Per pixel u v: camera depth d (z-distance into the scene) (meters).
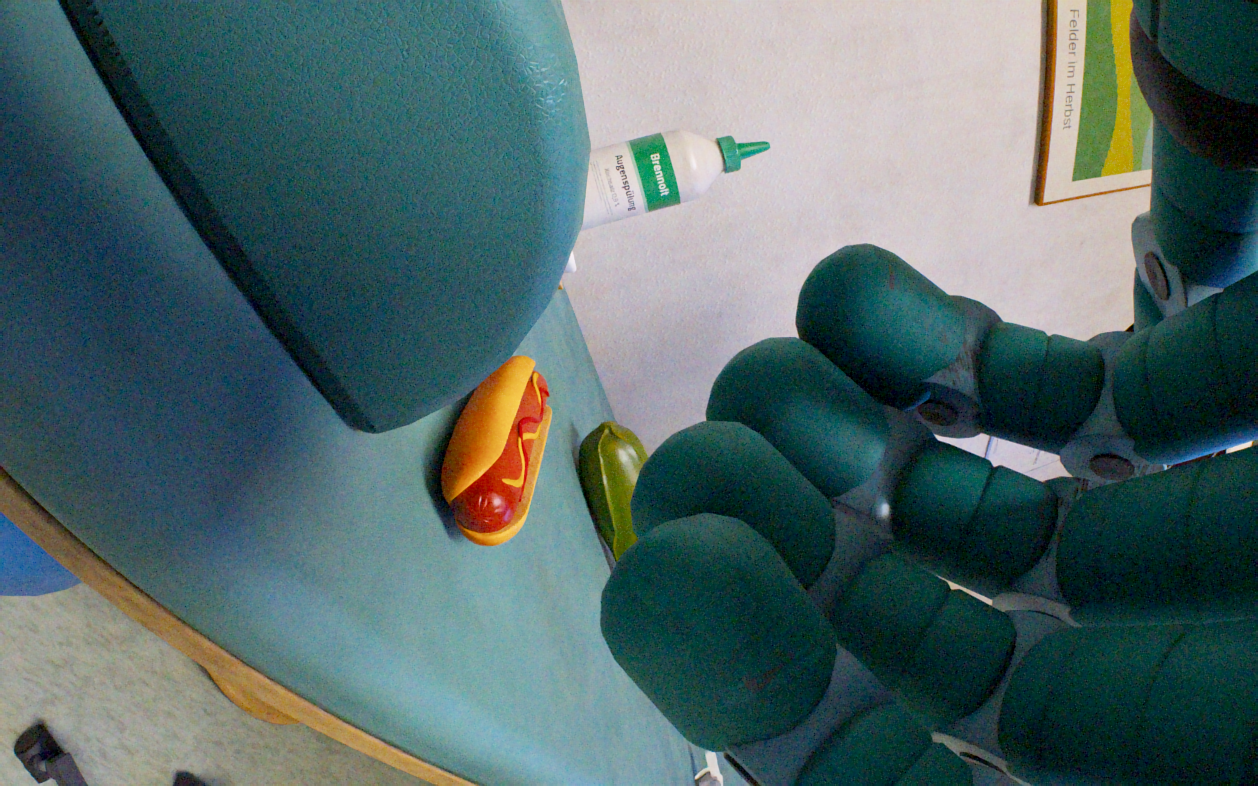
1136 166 0.795
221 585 0.125
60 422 0.086
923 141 0.773
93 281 0.093
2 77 0.065
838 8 0.637
